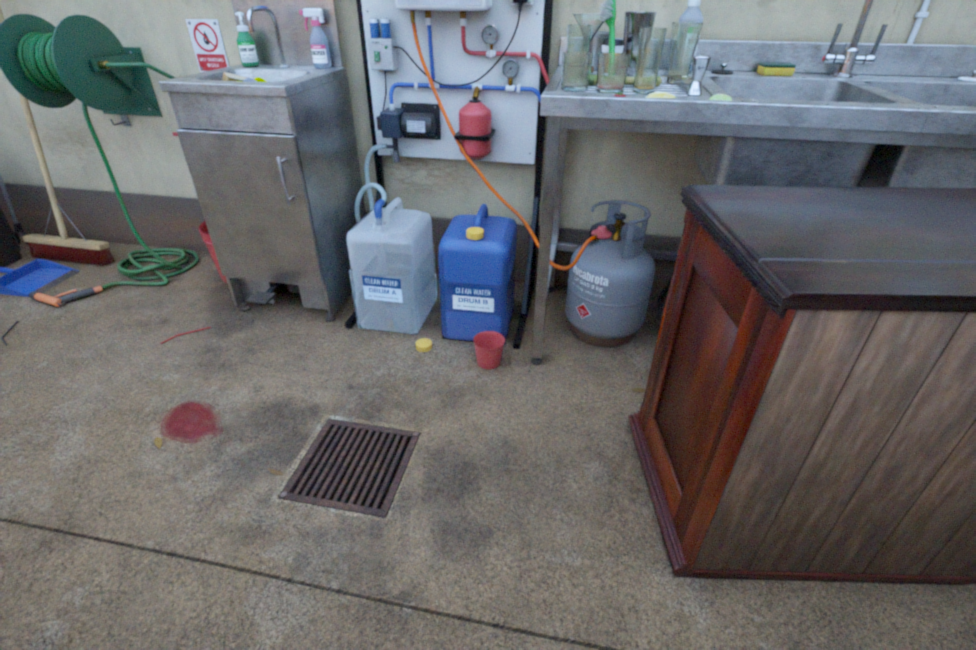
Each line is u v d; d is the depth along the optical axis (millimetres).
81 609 1103
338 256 2019
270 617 1090
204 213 1849
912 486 971
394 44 1805
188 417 1591
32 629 1068
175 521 1284
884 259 832
